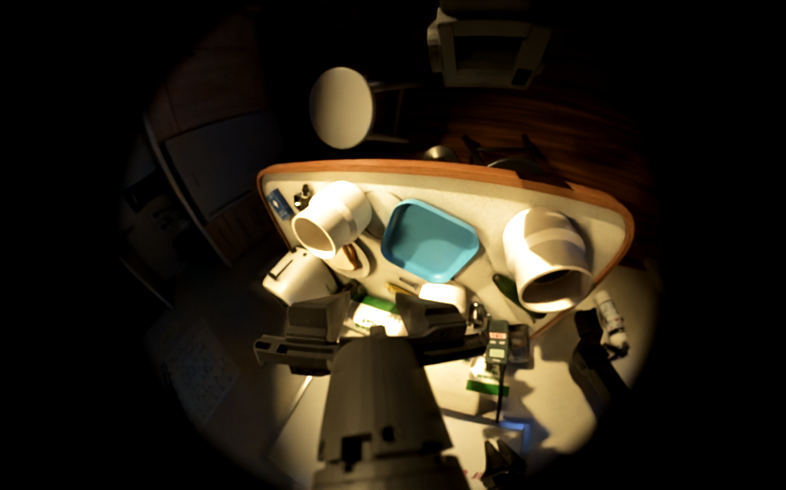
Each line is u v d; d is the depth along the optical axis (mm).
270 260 1000
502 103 613
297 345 95
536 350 486
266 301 755
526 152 535
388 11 487
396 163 273
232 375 450
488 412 367
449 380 471
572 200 188
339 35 614
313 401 420
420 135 863
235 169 863
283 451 275
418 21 493
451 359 103
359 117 504
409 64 645
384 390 54
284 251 1064
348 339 96
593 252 210
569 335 488
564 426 252
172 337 506
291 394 437
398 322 496
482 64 74
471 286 382
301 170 344
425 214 307
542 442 242
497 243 287
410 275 442
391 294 545
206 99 566
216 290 798
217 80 571
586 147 535
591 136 494
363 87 435
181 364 415
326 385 466
